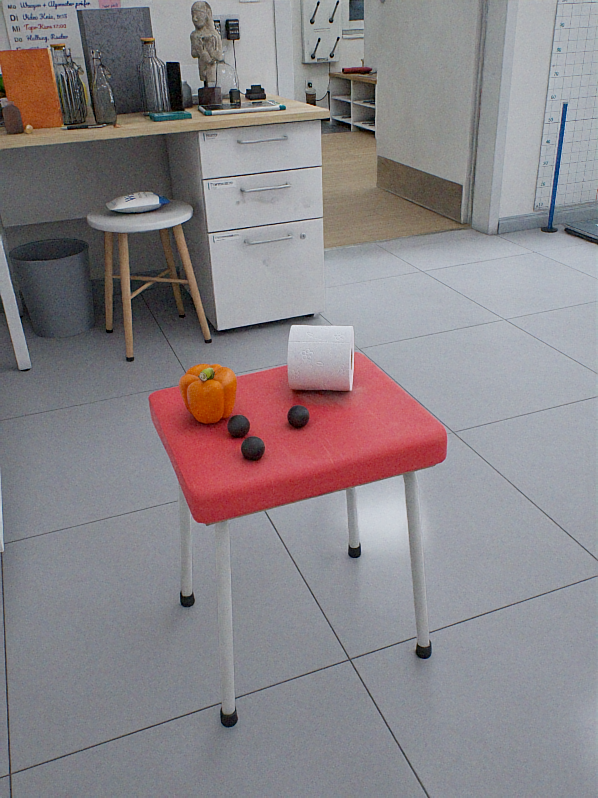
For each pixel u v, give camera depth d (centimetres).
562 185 367.2
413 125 406.8
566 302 282.5
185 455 107.5
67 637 141.2
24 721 124.9
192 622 143.4
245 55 287.4
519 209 365.4
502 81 330.7
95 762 117.6
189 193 259.1
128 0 264.0
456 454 192.2
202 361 248.0
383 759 116.2
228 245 249.9
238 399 122.6
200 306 254.7
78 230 293.5
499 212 361.9
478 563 155.2
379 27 419.8
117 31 238.3
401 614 143.3
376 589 149.6
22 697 129.3
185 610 146.3
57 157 267.7
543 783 111.7
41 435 208.8
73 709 126.6
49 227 289.1
